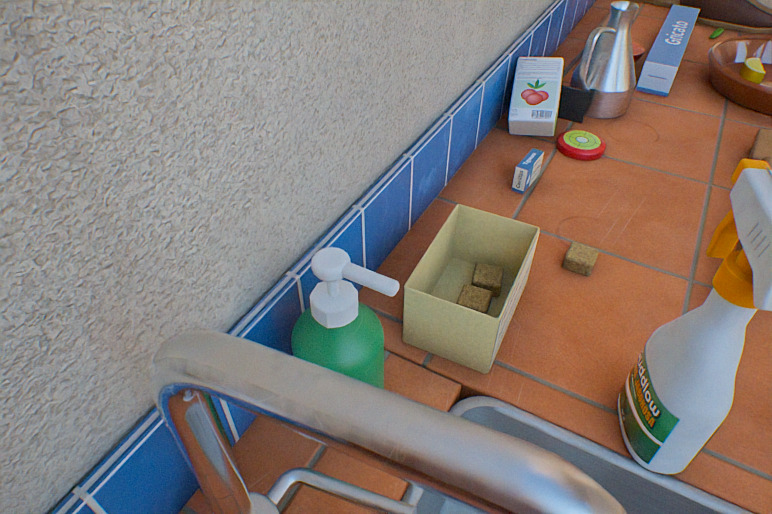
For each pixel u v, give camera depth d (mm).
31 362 257
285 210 407
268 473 416
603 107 809
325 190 450
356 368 374
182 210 311
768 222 295
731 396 359
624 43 768
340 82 414
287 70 353
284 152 381
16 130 215
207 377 181
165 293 322
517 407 462
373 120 484
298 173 405
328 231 471
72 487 308
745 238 316
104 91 243
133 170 272
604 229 633
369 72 448
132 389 325
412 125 566
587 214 653
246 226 371
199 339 190
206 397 237
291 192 406
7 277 232
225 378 177
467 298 521
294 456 426
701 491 406
